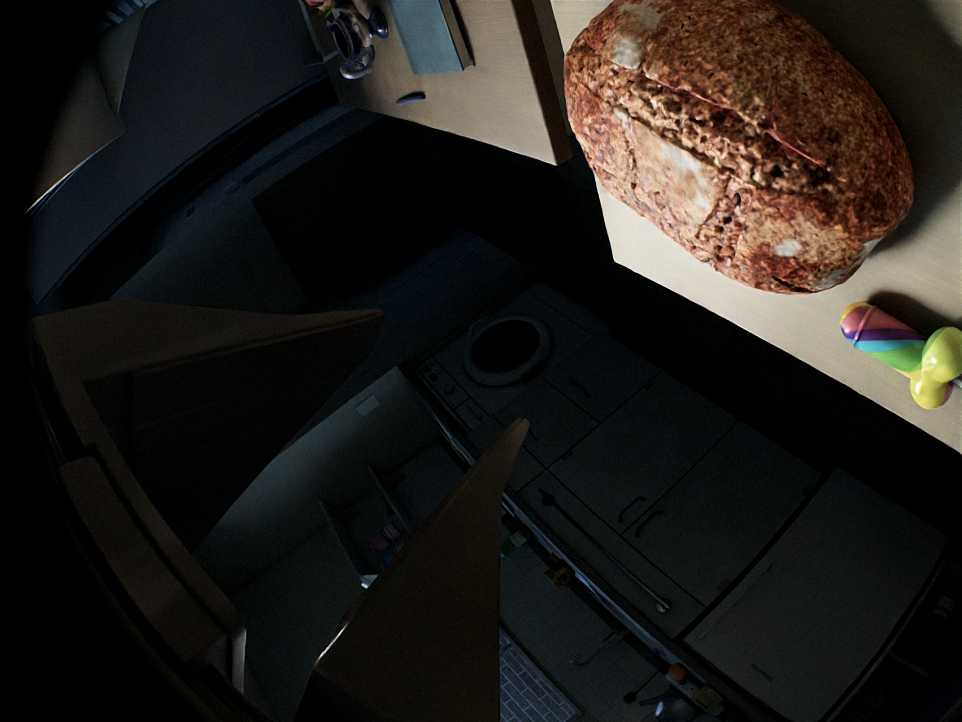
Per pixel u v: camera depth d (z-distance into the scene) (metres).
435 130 2.808
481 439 2.068
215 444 0.079
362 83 0.922
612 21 0.273
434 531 0.068
